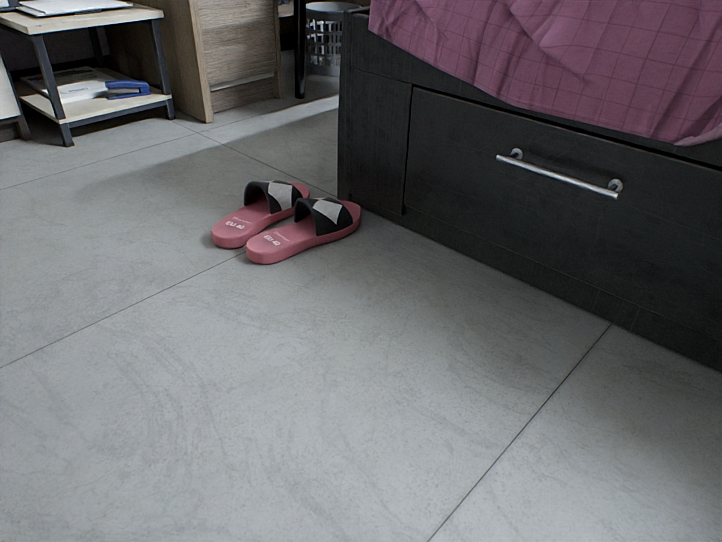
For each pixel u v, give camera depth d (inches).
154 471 25.12
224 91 65.44
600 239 32.53
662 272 30.79
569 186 32.48
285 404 28.62
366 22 37.72
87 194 47.64
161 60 59.69
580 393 29.79
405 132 39.45
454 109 35.76
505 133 33.93
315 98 71.74
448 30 33.33
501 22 31.26
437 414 28.32
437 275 38.77
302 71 69.38
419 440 26.93
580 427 27.85
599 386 30.25
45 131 59.66
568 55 29.04
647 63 26.69
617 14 27.57
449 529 23.17
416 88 37.18
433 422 27.88
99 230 42.68
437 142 37.83
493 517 23.67
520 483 25.09
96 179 50.14
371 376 30.44
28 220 43.68
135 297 35.79
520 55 30.74
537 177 33.68
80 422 27.31
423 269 39.35
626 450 26.75
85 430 26.91
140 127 61.38
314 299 36.10
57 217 44.19
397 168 41.47
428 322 34.45
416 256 40.75
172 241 41.62
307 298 36.17
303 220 42.94
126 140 58.10
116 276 37.67
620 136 29.28
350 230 42.74
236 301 35.71
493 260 39.37
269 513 23.56
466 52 32.94
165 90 61.47
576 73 29.03
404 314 35.05
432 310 35.46
